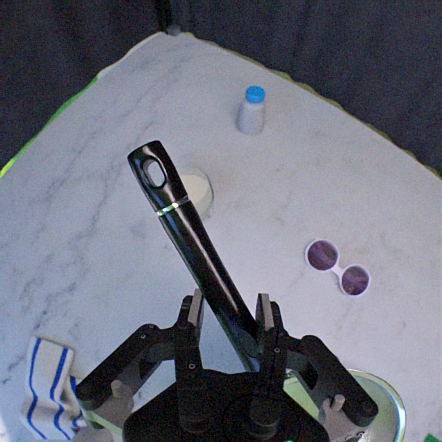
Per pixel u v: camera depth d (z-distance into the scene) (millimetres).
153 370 142
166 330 151
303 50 577
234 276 510
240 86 662
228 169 582
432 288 506
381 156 608
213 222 543
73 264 508
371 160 602
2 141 530
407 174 595
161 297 494
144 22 677
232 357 463
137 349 129
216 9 611
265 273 513
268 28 581
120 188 562
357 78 553
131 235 530
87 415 99
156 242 527
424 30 367
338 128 629
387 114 580
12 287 486
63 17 467
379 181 585
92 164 581
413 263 524
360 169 593
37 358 426
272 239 535
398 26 393
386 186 581
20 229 527
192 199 491
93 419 100
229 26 637
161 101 641
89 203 550
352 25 453
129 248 522
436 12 325
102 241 525
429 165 601
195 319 157
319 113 641
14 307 473
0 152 543
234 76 674
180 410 92
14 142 563
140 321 478
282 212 553
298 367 143
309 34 532
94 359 451
